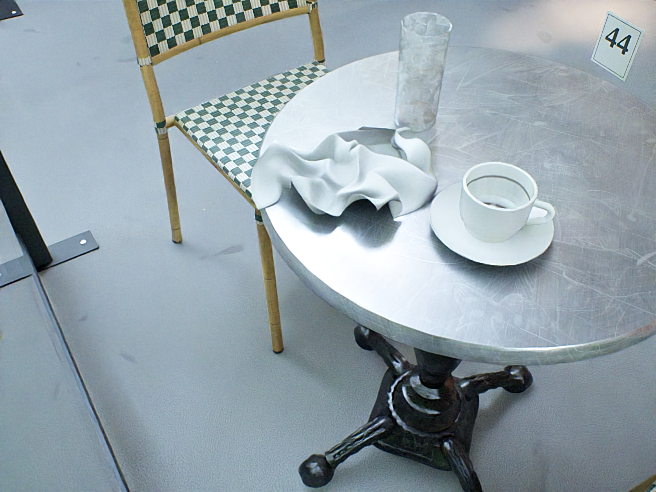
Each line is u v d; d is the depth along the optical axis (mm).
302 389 1431
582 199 780
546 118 897
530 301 669
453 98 930
